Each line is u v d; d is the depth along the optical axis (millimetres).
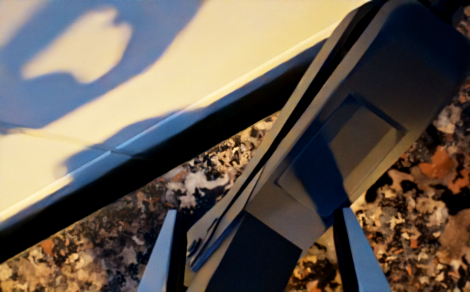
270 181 180
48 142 329
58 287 387
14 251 503
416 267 342
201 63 326
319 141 174
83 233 387
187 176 376
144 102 339
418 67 165
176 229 177
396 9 167
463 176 341
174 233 176
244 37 321
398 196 348
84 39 249
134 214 381
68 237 389
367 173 176
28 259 393
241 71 365
